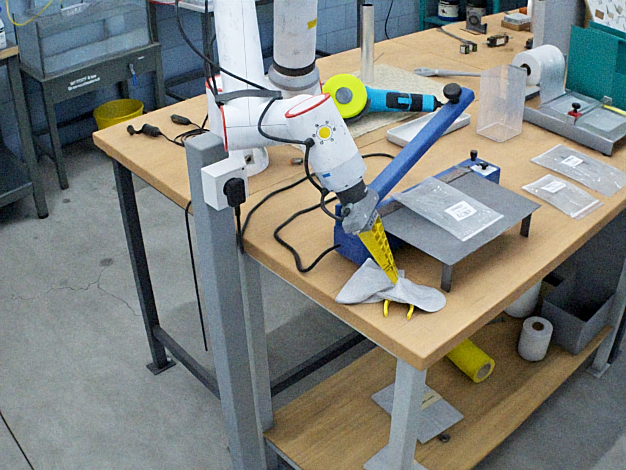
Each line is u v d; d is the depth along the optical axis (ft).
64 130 12.427
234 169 3.927
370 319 3.710
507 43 8.039
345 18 16.126
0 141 11.310
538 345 6.267
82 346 7.763
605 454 6.102
